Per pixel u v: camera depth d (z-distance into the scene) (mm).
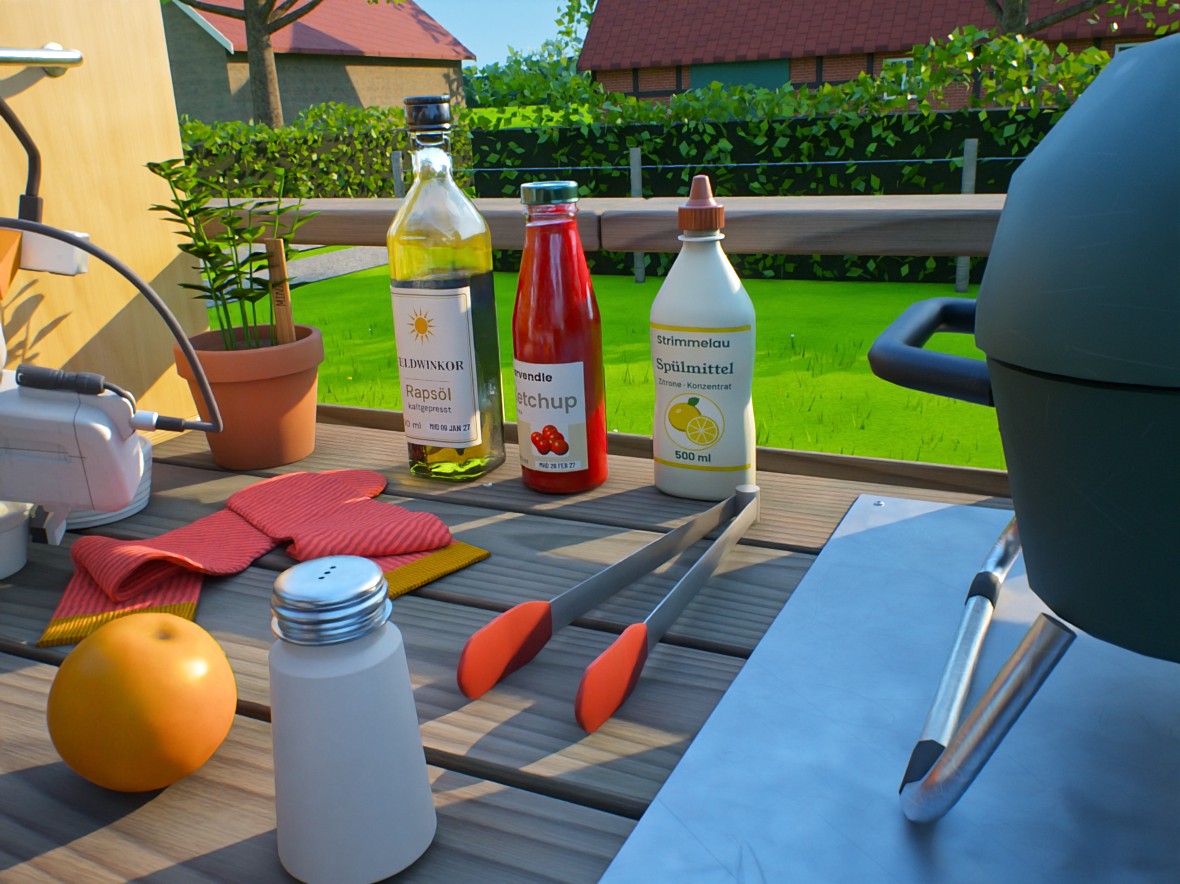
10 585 648
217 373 796
